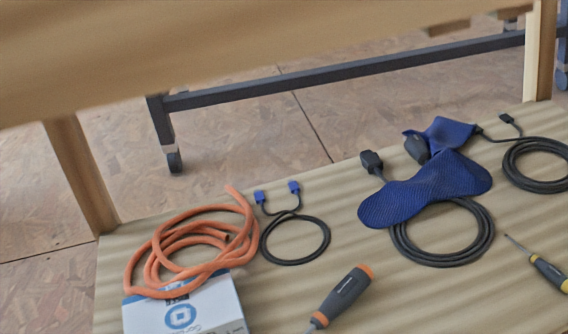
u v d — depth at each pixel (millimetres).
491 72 1575
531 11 370
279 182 863
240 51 279
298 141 1334
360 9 296
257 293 644
